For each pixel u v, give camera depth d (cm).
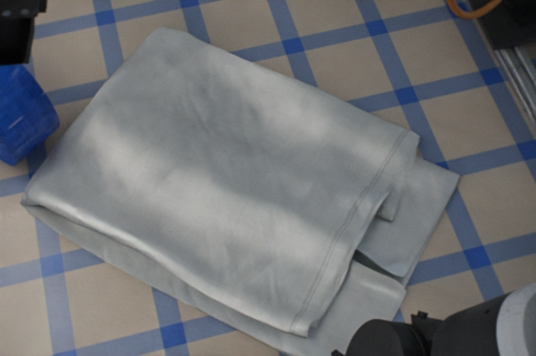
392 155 66.3
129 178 66.0
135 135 66.7
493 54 73.3
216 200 63.9
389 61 73.1
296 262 62.1
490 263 62.8
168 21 75.9
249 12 76.3
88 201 64.4
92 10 76.8
